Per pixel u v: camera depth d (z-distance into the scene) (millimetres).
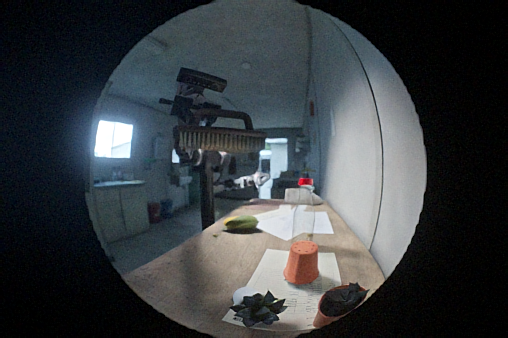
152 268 246
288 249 414
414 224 114
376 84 270
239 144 270
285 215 759
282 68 1629
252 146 287
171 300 159
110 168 1661
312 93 1703
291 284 251
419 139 120
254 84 2087
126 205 1583
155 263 272
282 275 288
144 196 1964
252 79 1939
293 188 1080
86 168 582
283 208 894
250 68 1658
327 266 297
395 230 204
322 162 1340
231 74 1789
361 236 408
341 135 725
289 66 1569
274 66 1597
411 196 162
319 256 353
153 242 1672
